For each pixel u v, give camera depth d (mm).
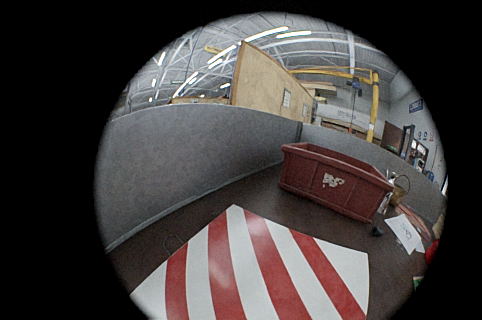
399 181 485
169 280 111
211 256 187
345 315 87
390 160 495
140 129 118
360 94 1704
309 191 395
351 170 278
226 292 133
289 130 707
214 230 245
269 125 518
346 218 335
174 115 180
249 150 478
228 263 183
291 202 387
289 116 1995
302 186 404
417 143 1191
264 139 533
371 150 567
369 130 2034
